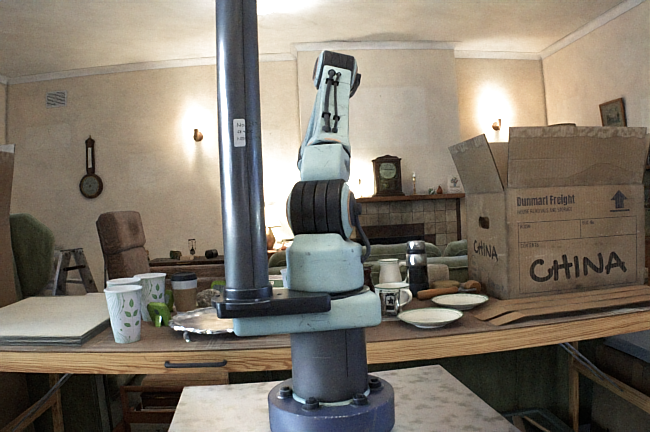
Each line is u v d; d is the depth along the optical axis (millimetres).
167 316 1091
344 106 732
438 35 4403
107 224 2935
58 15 3299
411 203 4505
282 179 4870
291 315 588
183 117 4807
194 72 4804
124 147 4779
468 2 3600
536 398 1613
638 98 3468
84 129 4752
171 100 4797
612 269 1163
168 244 4821
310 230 623
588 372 1389
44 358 896
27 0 2960
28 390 1501
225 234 582
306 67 4565
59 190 4749
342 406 602
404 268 1595
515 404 1611
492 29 4224
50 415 1507
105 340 984
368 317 601
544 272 1157
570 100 4504
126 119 4775
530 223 1153
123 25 3680
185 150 4814
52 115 4729
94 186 4743
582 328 954
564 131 1119
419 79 4624
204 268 3554
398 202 4498
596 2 3477
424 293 1273
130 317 963
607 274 1163
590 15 3769
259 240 582
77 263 3407
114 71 4751
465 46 4744
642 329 963
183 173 4817
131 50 4314
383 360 932
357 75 824
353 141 4600
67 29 3598
